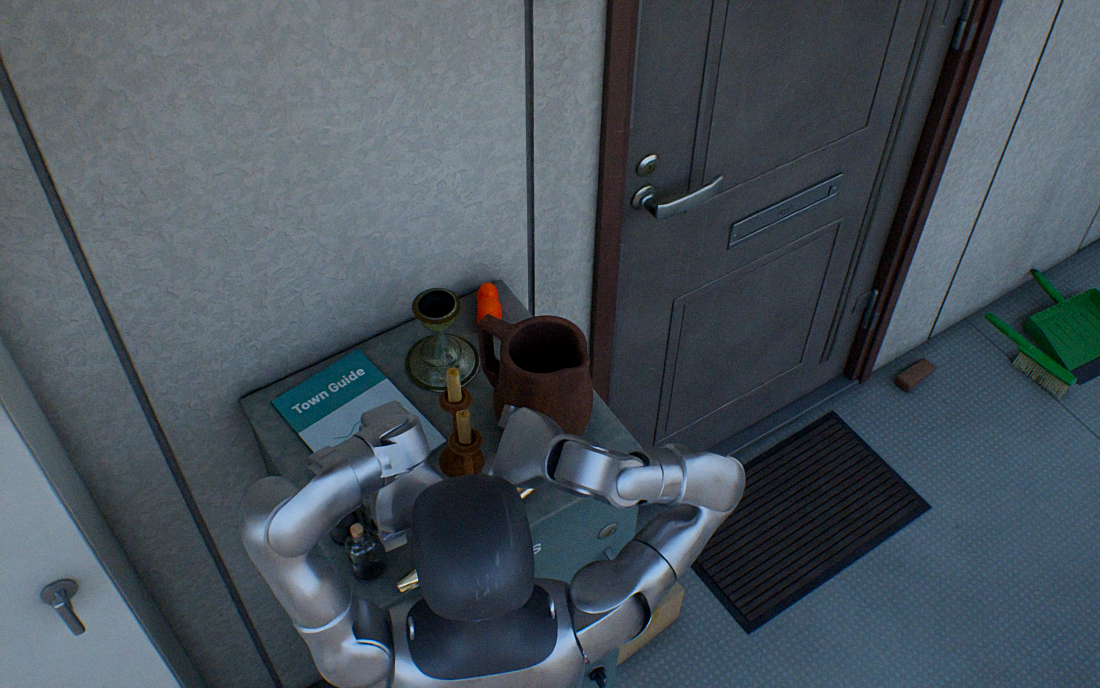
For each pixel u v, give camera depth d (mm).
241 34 1160
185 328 1399
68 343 1306
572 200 1661
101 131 1143
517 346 1418
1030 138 2402
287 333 1511
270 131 1268
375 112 1336
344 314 1550
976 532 2488
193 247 1318
